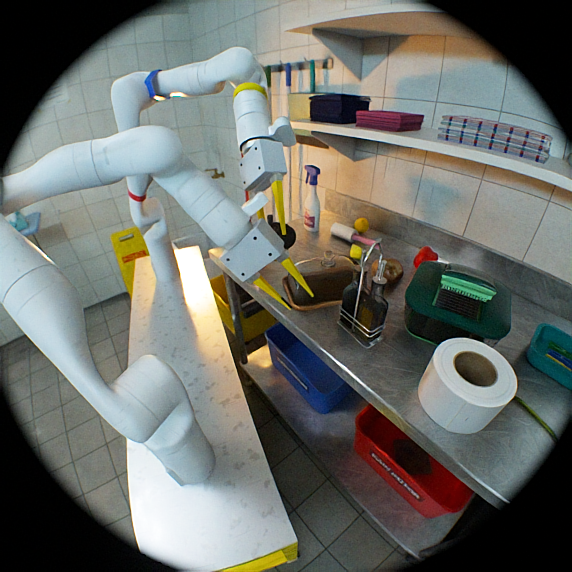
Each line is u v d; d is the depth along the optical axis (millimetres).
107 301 2165
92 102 1514
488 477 396
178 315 921
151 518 451
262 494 499
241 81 502
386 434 1118
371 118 717
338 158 1168
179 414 413
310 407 1236
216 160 2087
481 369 492
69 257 1858
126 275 1932
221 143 1920
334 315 731
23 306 292
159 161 368
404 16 525
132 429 319
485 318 547
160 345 813
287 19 1040
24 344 1755
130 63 1536
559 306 695
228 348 804
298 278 500
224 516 465
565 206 610
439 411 469
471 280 524
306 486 1127
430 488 930
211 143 2042
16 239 305
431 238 961
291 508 1055
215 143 1992
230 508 477
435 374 467
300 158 1353
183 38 1649
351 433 1133
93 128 1595
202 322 893
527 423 464
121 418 314
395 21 584
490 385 431
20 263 298
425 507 810
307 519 1019
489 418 429
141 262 1202
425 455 1021
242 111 491
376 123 712
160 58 1633
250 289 846
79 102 1463
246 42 1292
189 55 1735
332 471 1010
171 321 897
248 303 1523
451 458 433
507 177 706
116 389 332
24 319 294
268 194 1707
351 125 794
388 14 527
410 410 511
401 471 818
